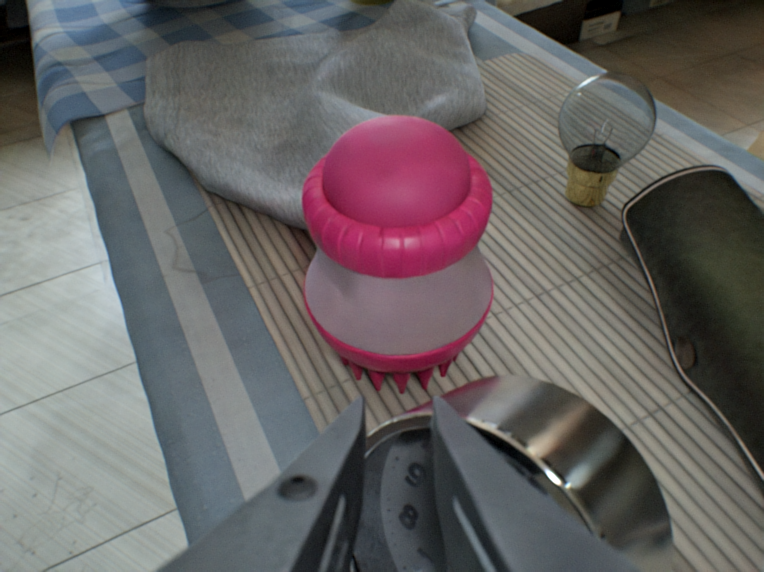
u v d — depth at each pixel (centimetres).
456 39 43.0
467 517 8.8
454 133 37.6
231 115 39.6
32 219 177.6
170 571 6.9
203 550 7.3
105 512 113.7
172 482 22.8
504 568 7.1
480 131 37.6
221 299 28.7
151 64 43.4
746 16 260.1
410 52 40.6
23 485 118.1
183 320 27.8
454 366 25.0
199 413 24.3
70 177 192.2
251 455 22.9
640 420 22.9
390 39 41.0
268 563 7.0
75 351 141.6
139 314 28.3
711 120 202.6
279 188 32.0
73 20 53.2
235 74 43.4
